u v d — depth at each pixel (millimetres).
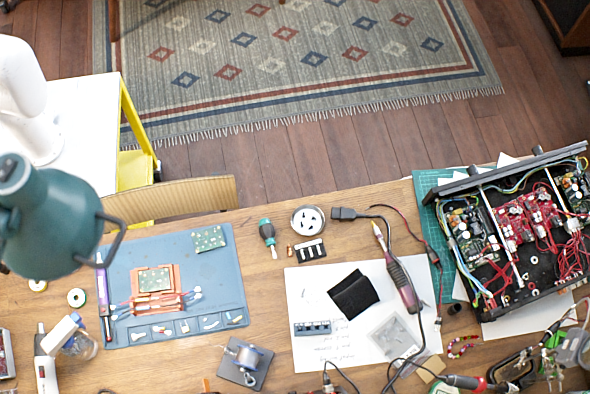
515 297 1026
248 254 1068
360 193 1125
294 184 1932
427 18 2250
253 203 1900
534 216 1065
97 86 1306
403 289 1021
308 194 1920
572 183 1102
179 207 1164
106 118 1272
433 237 1091
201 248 1052
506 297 1025
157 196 1096
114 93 1299
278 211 1104
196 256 1059
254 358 932
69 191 575
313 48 2158
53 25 2187
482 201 1103
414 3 2281
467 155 2004
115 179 1222
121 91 1347
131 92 2052
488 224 1053
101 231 615
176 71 2094
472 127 2052
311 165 1963
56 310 1007
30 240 542
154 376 969
